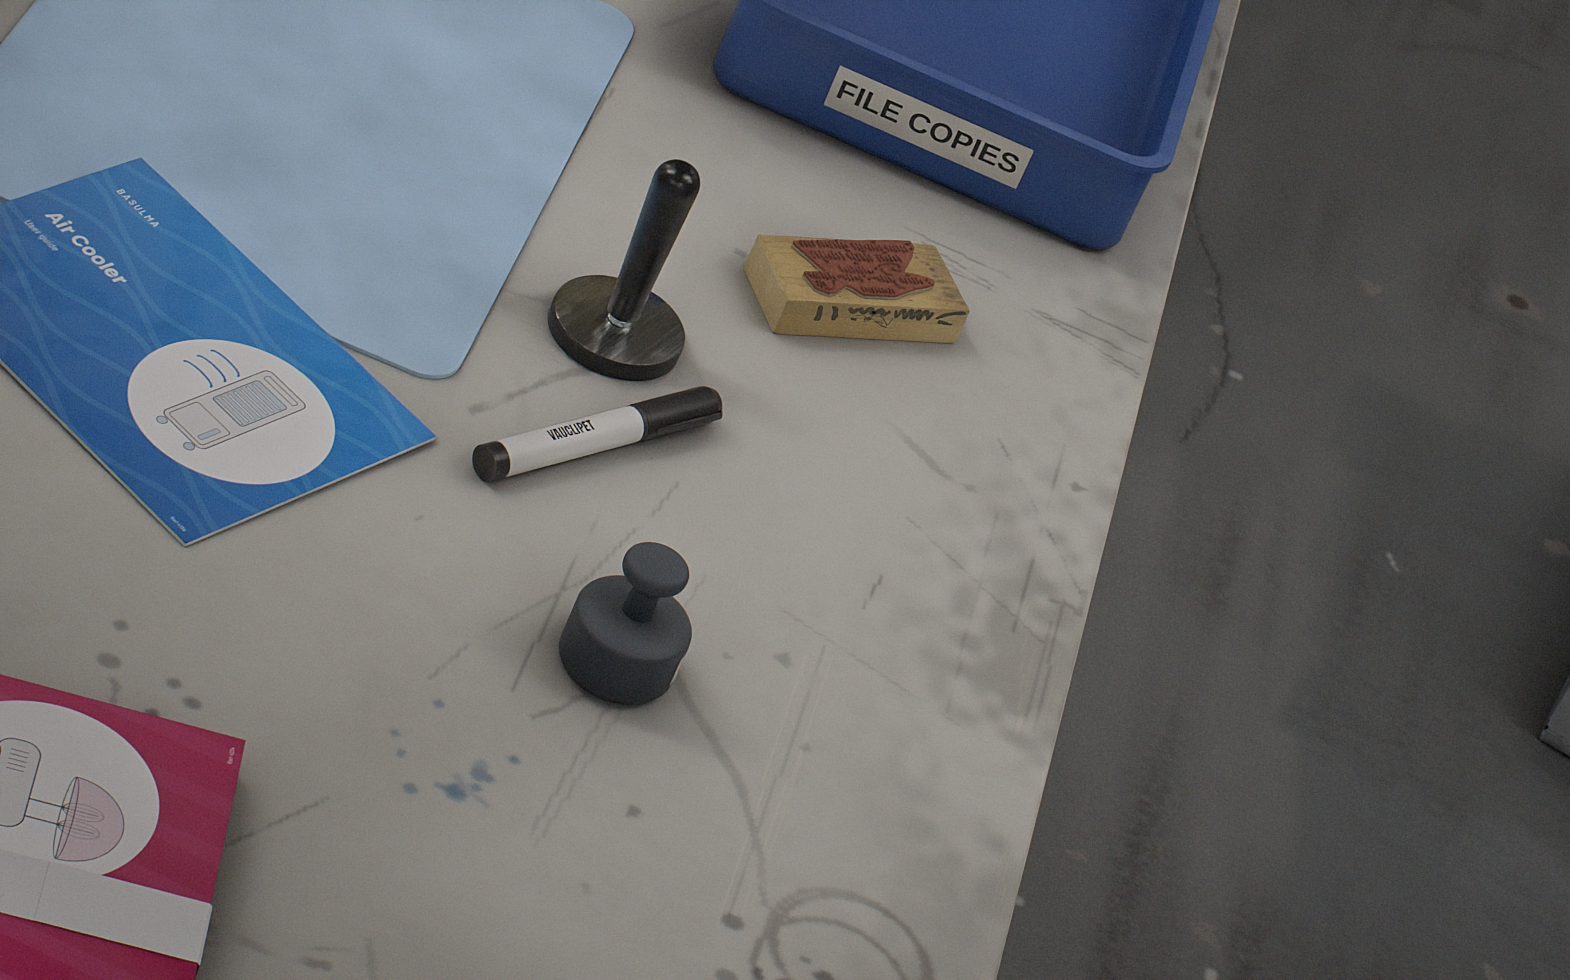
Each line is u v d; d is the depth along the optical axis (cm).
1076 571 187.9
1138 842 305.8
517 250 191.6
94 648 160.4
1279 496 349.1
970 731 176.0
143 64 192.6
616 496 180.0
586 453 180.6
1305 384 364.7
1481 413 371.6
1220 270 374.8
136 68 192.1
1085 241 209.7
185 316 178.4
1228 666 327.2
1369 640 337.1
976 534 187.4
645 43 210.7
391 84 198.8
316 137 193.0
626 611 168.6
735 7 216.8
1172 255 212.9
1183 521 341.0
